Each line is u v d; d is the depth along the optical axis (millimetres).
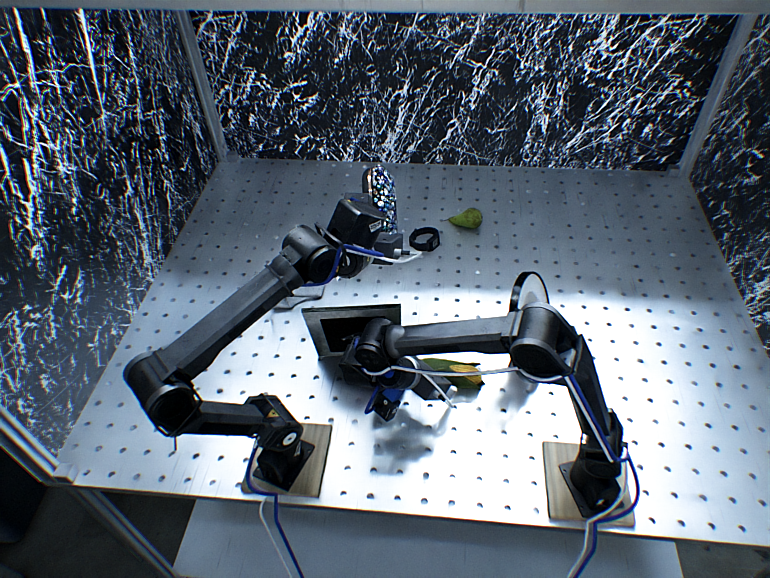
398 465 1081
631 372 1213
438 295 1384
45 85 1031
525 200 1633
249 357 1269
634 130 1624
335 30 1501
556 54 1489
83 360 1180
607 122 1614
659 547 1621
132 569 1835
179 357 739
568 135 1656
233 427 880
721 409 1145
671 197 1631
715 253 1459
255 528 1689
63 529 1932
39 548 1891
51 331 1079
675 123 1597
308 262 780
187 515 1951
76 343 1154
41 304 1048
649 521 1007
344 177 1738
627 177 1696
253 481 971
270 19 1497
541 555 1614
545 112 1611
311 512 1718
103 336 1245
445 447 1104
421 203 1638
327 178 1736
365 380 994
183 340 753
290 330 1320
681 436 1106
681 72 1492
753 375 1199
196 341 747
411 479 1061
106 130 1218
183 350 744
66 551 1881
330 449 1108
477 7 380
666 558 1600
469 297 1377
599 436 832
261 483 1050
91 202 1179
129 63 1291
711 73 1486
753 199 1324
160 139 1445
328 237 842
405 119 1670
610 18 1412
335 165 1790
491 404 1168
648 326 1299
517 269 1439
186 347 745
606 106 1580
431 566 1602
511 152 1716
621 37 1442
